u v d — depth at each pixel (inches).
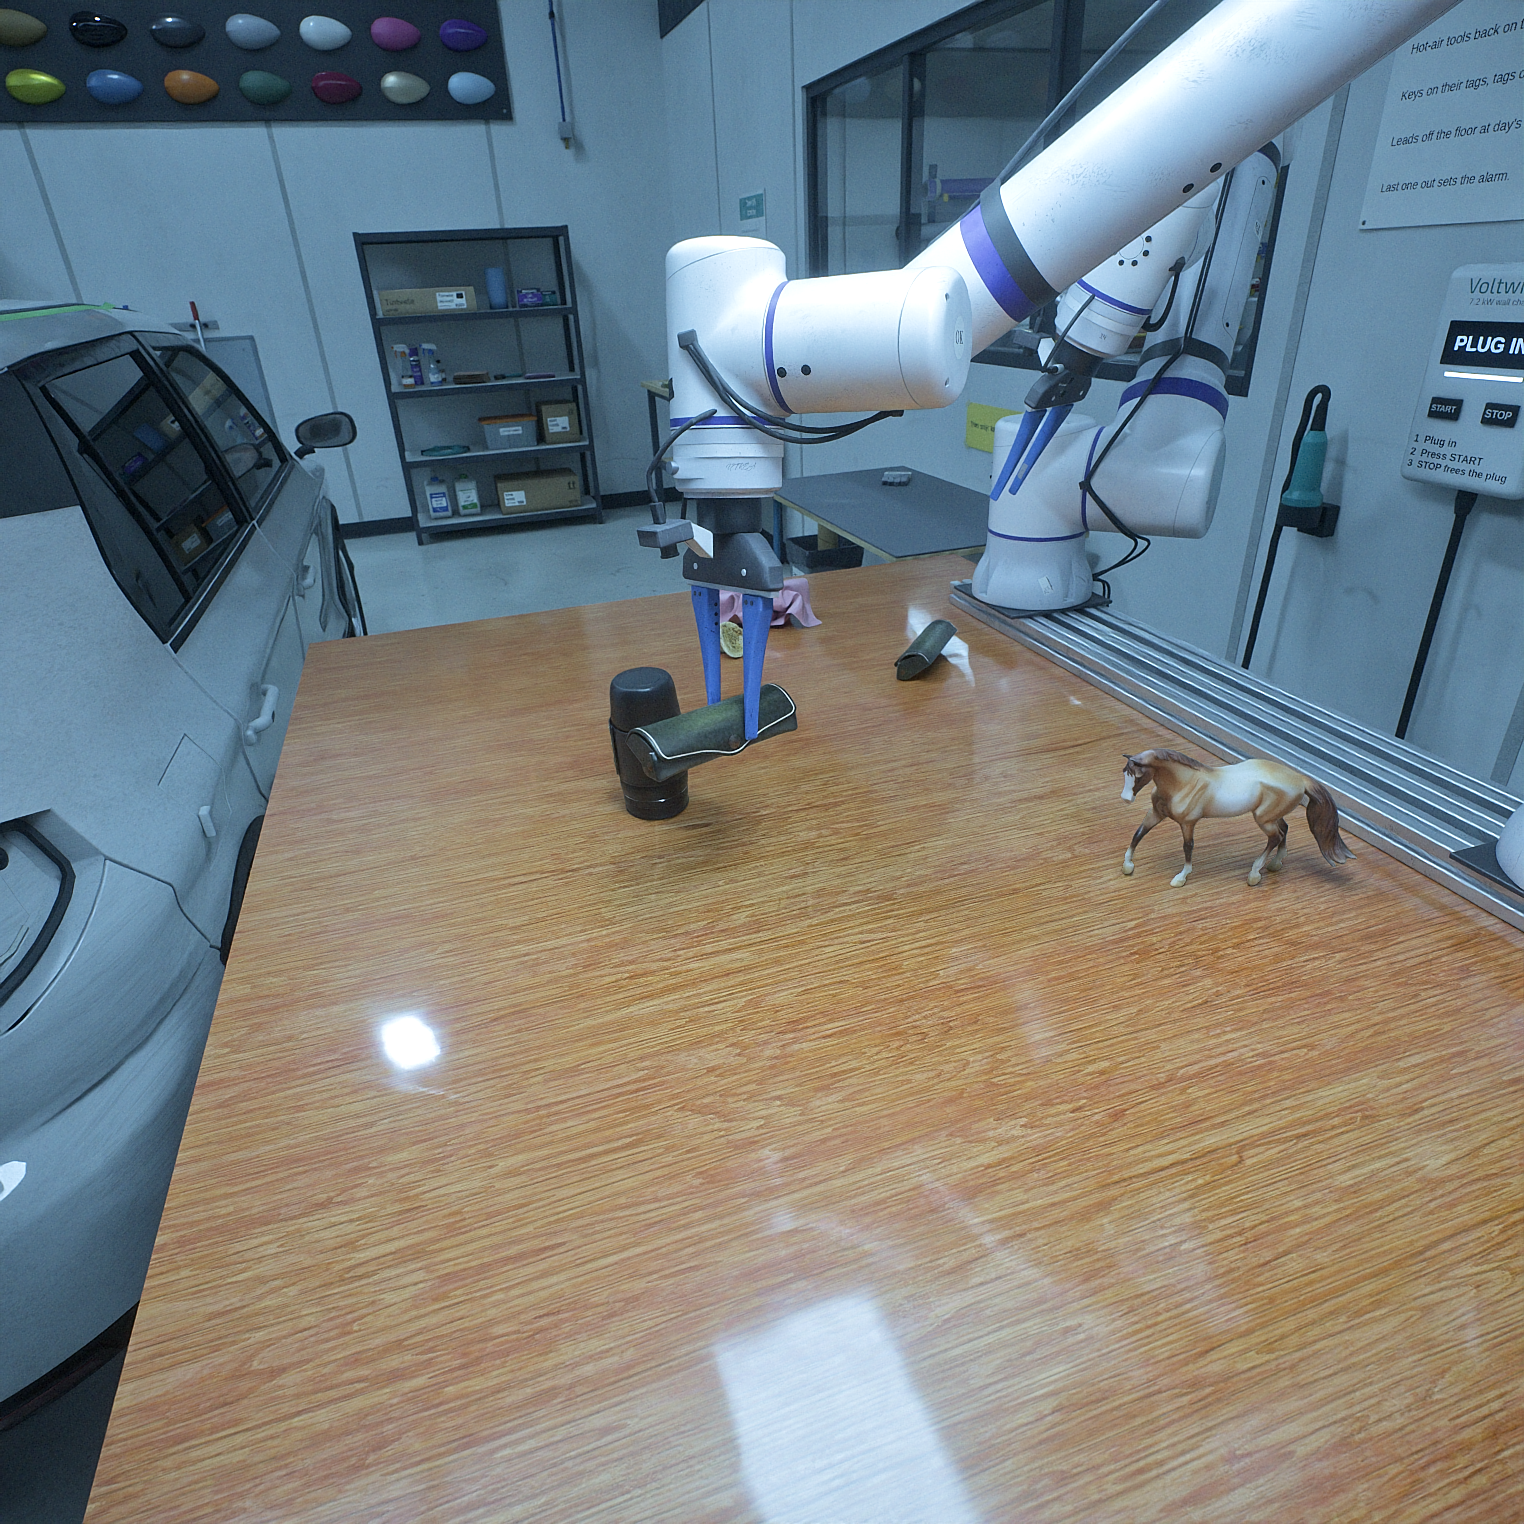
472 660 63.61
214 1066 31.11
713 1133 27.78
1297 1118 27.32
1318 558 83.85
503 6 215.75
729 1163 26.82
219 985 49.92
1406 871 37.73
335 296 228.92
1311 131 76.94
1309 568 84.92
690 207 231.12
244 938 37.23
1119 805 43.21
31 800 40.05
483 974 34.64
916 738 50.21
